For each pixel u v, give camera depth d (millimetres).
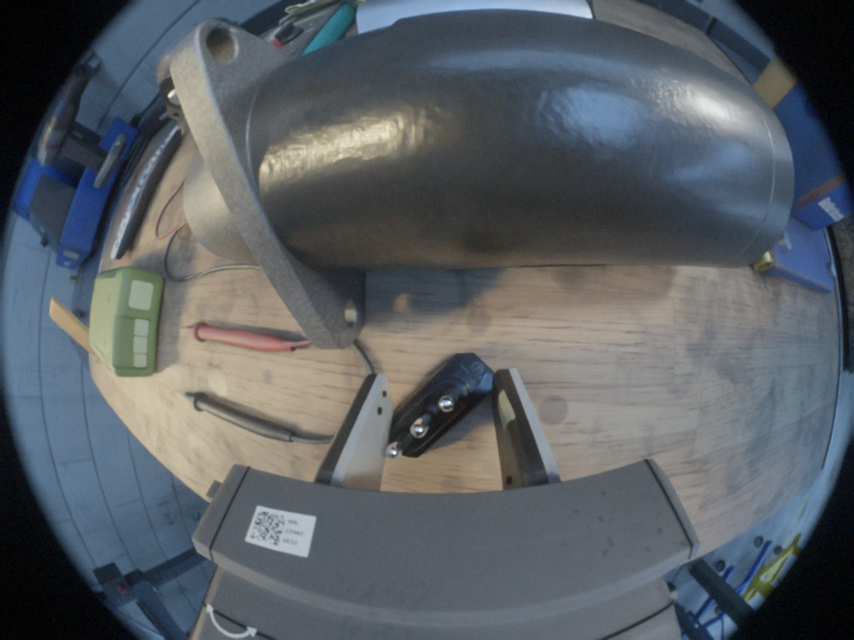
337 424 124
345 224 62
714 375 92
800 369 65
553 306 114
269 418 132
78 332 153
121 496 476
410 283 126
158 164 195
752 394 81
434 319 123
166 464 150
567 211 53
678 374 98
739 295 92
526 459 57
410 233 64
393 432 102
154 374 162
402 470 116
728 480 76
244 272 147
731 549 488
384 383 102
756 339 85
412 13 57
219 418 139
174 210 185
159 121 247
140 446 709
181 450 146
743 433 79
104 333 124
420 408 102
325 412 126
